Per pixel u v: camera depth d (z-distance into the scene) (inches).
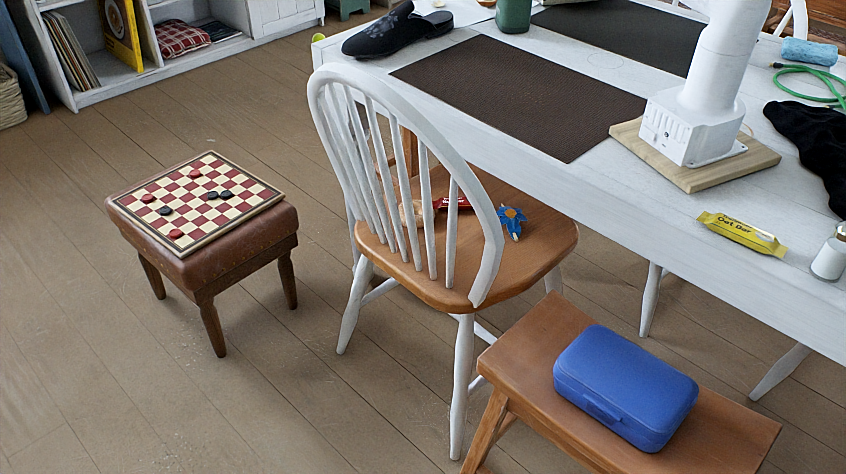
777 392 64.18
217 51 117.72
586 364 41.44
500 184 60.67
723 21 36.75
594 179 41.18
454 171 38.10
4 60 107.80
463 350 52.55
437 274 51.40
